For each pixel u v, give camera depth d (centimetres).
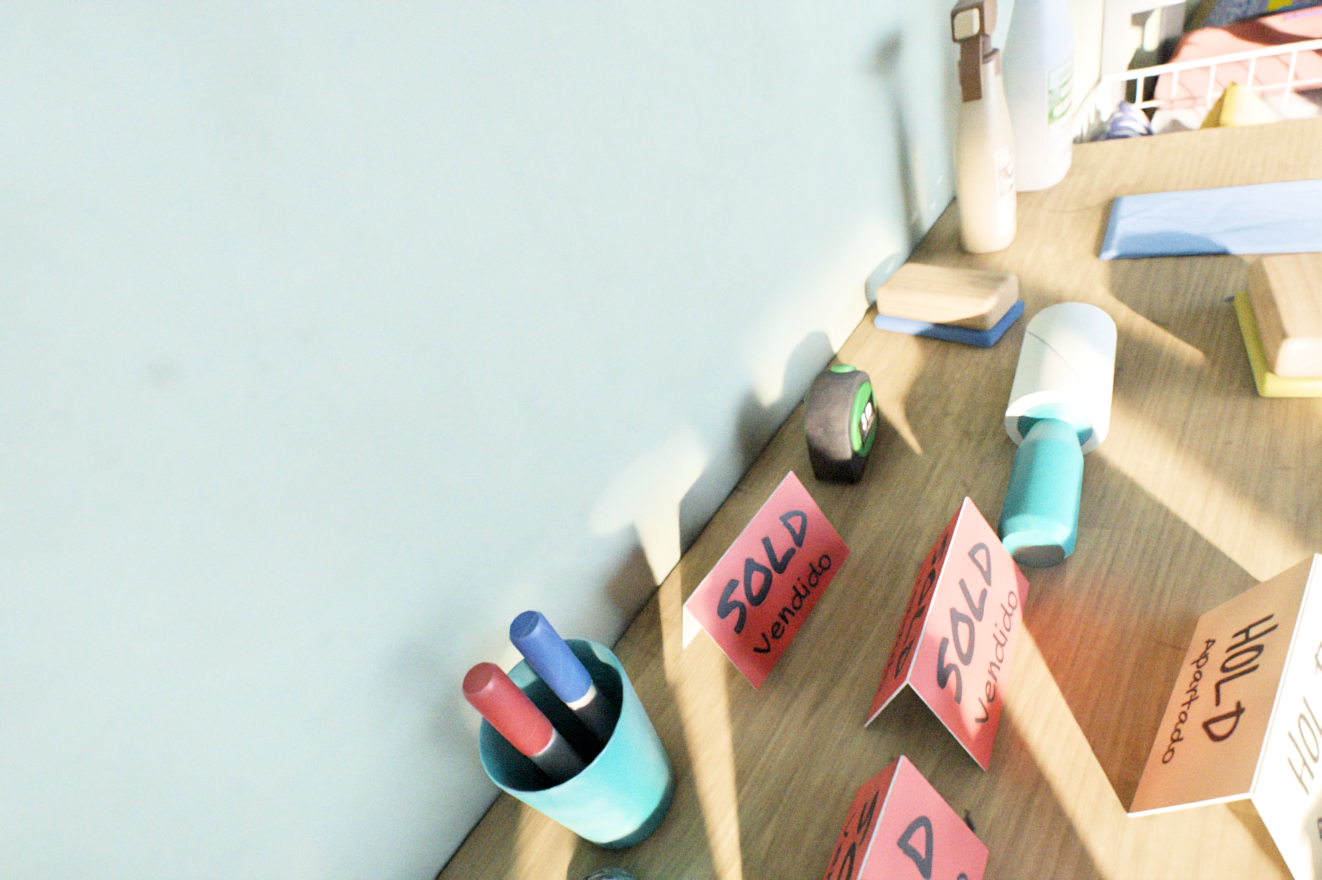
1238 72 112.1
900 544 40.0
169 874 24.7
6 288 18.8
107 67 19.6
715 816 31.6
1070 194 64.7
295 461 25.6
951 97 68.6
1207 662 27.4
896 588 37.7
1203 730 24.6
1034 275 56.3
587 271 35.3
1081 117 105.3
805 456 49.2
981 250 61.7
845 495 44.7
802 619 38.2
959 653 29.5
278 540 25.7
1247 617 26.6
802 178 49.6
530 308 32.9
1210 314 45.3
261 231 23.4
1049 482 34.2
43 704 21.0
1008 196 58.3
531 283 32.7
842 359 57.1
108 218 20.2
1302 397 37.6
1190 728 25.5
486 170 29.7
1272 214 50.7
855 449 43.5
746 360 48.1
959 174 58.3
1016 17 59.8
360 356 26.9
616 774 27.7
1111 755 27.6
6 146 18.3
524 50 30.1
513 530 34.5
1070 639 31.9
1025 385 39.7
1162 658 29.8
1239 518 33.5
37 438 19.8
